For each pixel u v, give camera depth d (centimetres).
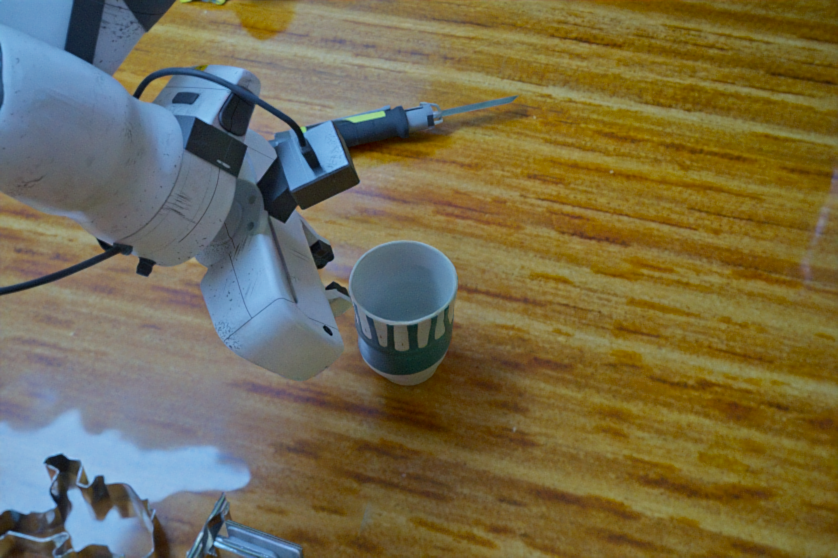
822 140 119.2
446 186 116.3
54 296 109.1
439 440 99.2
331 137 83.2
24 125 69.1
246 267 81.3
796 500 95.4
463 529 94.3
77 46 76.9
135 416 101.2
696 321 106.1
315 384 102.8
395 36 129.7
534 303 107.6
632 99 123.2
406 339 95.7
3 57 68.7
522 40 128.9
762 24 129.8
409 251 99.4
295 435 99.8
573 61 126.8
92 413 101.4
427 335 96.1
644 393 101.7
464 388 102.3
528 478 97.0
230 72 81.1
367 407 101.3
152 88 125.4
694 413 100.4
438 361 100.2
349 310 107.5
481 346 104.9
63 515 95.7
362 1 133.3
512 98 120.8
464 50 128.1
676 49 127.6
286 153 83.6
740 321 106.0
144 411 101.5
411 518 95.0
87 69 73.0
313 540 94.0
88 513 95.8
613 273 109.5
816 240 111.4
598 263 110.2
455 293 95.8
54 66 70.6
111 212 75.5
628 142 119.5
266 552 84.9
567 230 112.7
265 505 95.9
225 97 79.9
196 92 81.5
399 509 95.5
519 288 108.7
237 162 80.2
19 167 70.4
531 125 121.2
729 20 130.3
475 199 115.3
